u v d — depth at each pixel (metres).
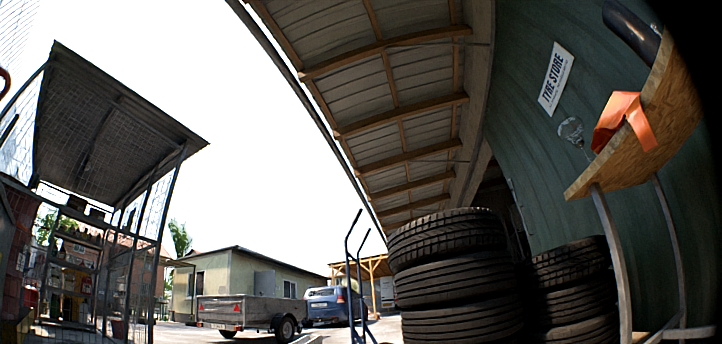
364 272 14.751
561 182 0.893
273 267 8.889
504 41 0.834
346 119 2.736
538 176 1.173
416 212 5.877
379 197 4.441
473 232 0.695
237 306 2.930
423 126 2.872
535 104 0.889
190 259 7.767
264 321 3.398
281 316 3.342
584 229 0.717
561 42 0.354
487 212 0.723
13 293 0.425
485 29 1.015
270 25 1.378
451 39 1.517
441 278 0.725
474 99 1.966
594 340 0.310
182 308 7.219
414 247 0.825
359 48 1.677
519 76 0.912
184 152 1.835
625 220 0.354
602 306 0.334
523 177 1.412
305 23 1.441
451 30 1.286
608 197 0.470
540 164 1.091
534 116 0.966
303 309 4.429
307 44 1.680
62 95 0.778
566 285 0.499
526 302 0.681
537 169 1.161
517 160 1.439
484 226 0.696
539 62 0.633
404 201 5.167
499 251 0.673
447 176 3.920
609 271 0.360
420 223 0.819
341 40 1.644
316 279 12.586
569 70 0.423
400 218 6.151
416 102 2.468
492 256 0.662
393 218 6.094
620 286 0.189
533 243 1.422
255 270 7.789
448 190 4.844
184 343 2.681
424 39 1.431
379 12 1.328
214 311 3.101
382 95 2.373
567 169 0.794
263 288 7.358
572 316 0.433
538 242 1.343
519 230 3.362
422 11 1.264
